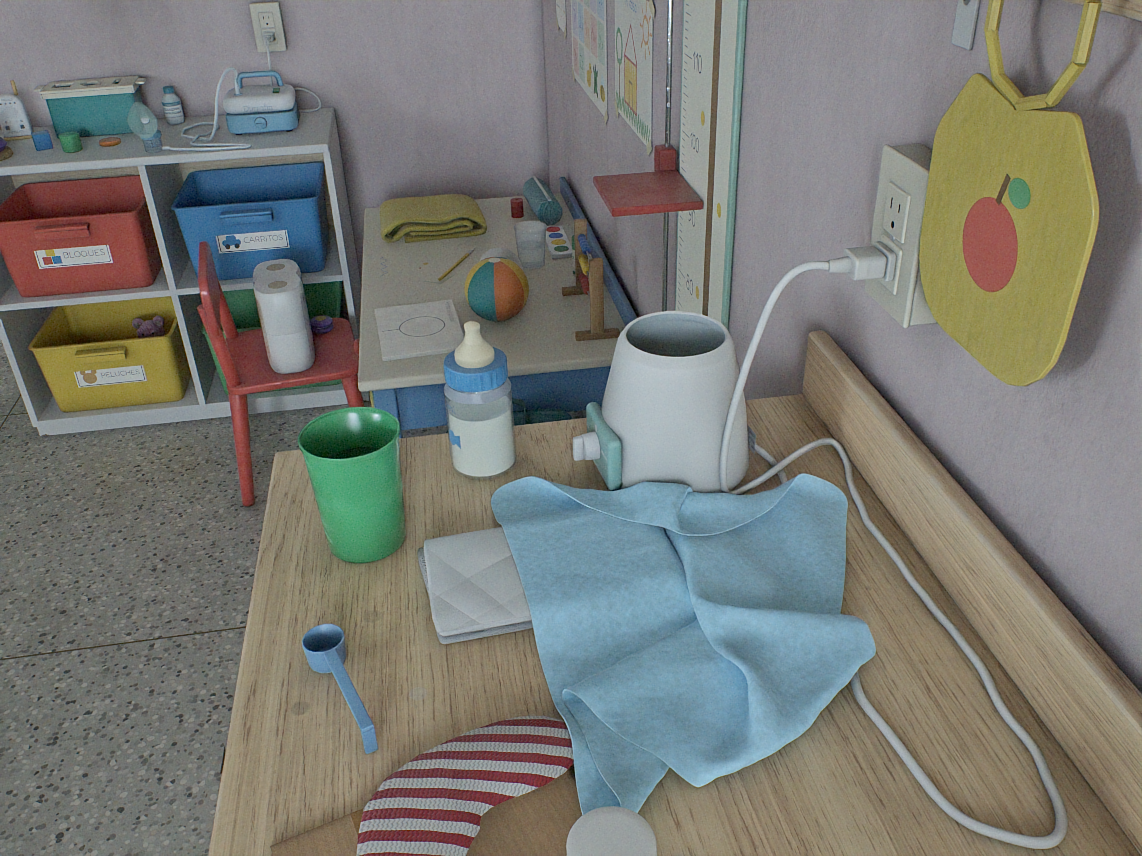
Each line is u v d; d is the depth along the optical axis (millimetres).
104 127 2453
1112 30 521
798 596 710
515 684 650
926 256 669
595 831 377
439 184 2814
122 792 1656
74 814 1621
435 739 613
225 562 2165
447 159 2782
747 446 836
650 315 830
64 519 2315
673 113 1416
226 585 2100
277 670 666
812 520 781
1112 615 574
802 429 907
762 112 1056
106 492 2405
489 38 2638
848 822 555
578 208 2275
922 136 728
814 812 561
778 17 981
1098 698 551
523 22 2632
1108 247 543
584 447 822
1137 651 556
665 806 567
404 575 747
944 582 713
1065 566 613
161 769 1694
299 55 2580
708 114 1221
